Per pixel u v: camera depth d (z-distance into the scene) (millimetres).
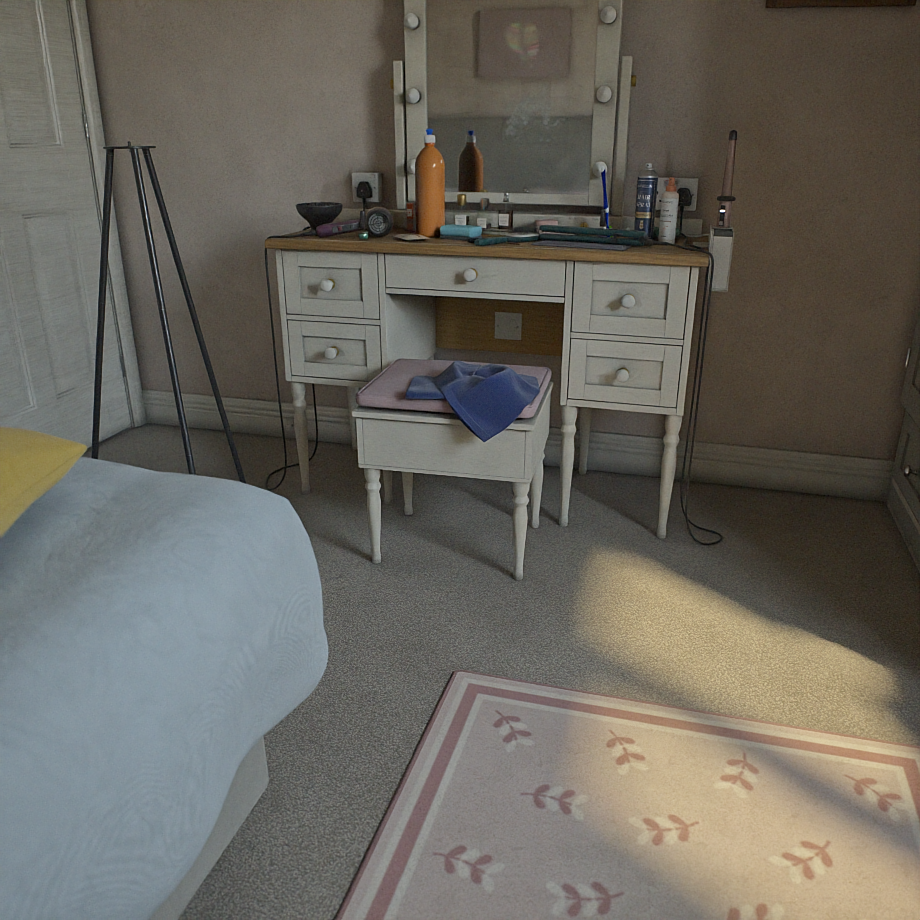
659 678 1592
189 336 2838
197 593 857
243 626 917
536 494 2164
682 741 1416
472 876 1153
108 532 903
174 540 889
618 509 2320
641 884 1139
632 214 2284
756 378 2359
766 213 2187
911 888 1125
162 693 779
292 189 2532
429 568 1999
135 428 2952
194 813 823
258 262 2659
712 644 1699
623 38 2123
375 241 2056
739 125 2125
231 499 998
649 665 1632
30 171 2366
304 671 1083
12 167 2300
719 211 1991
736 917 1087
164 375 2930
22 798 619
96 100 2571
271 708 1033
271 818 1257
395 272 2062
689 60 2099
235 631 901
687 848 1198
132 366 2900
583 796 1297
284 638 1013
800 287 2233
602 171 2061
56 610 764
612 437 2542
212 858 1072
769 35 2028
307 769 1358
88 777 678
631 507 2332
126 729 729
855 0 1932
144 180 2661
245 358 2809
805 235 2180
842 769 1348
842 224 2145
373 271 2077
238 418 2891
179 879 824
